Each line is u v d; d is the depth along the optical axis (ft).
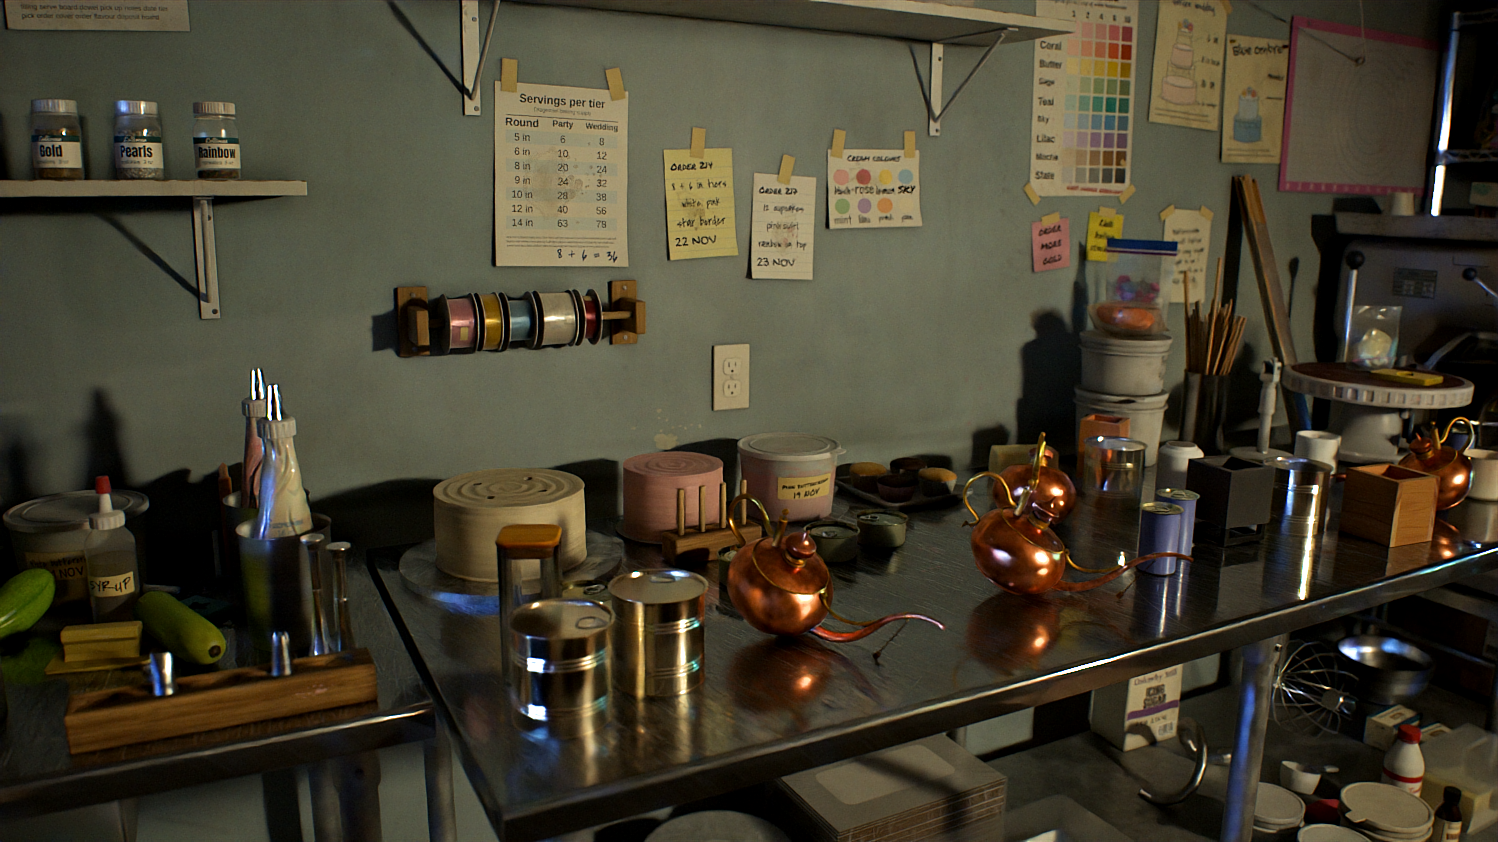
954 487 6.177
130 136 4.155
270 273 4.947
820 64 6.105
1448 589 7.465
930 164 6.584
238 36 4.704
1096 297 7.440
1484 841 6.185
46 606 4.016
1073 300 7.342
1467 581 7.449
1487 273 7.354
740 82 5.893
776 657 3.954
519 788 3.046
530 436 5.690
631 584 3.741
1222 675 8.912
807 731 3.406
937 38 6.312
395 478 5.392
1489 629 8.946
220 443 4.973
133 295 4.691
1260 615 4.407
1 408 4.520
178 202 4.711
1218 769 7.059
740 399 6.227
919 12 5.453
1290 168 8.163
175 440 4.878
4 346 4.486
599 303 5.402
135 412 4.778
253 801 5.331
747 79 5.910
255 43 4.741
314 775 5.136
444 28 5.115
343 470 5.264
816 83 6.115
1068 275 7.280
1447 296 7.622
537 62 5.355
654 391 5.983
